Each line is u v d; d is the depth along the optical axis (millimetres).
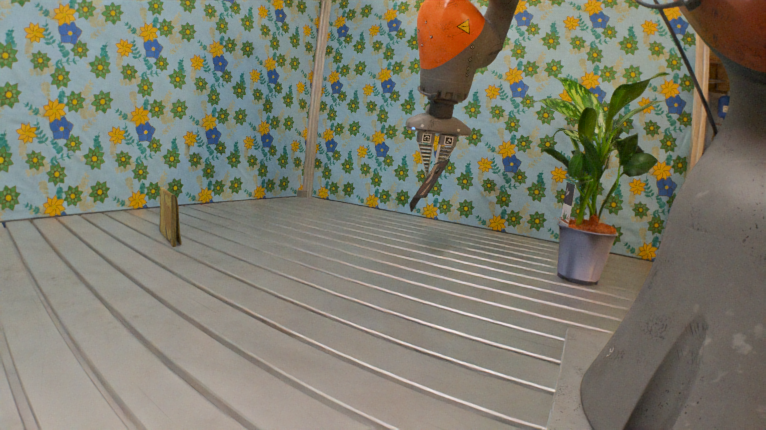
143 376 253
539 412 263
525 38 976
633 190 868
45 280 380
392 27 1199
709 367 162
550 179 989
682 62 754
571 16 895
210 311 389
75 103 689
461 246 846
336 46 1330
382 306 464
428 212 1202
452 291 541
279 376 299
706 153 223
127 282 427
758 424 131
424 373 318
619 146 528
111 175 804
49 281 380
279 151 1301
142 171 877
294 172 1387
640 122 838
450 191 1155
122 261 497
